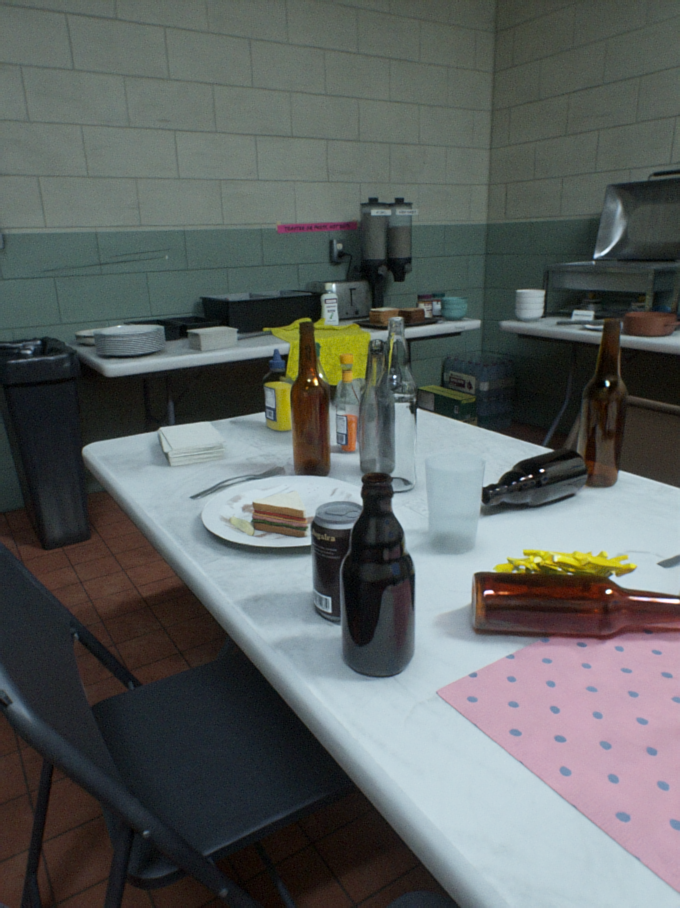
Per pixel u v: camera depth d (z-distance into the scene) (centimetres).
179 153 296.7
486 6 364.7
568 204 353.2
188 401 329.2
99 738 76.2
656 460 138.1
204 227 311.3
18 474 275.8
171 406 265.2
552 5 338.7
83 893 120.2
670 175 304.3
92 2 264.0
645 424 142.8
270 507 90.8
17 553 255.1
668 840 44.4
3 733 160.5
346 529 67.1
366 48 332.6
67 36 262.4
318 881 121.1
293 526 89.9
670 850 43.7
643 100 308.2
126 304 301.0
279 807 84.2
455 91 367.9
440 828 45.9
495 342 417.6
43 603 96.4
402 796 48.9
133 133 284.4
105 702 104.6
